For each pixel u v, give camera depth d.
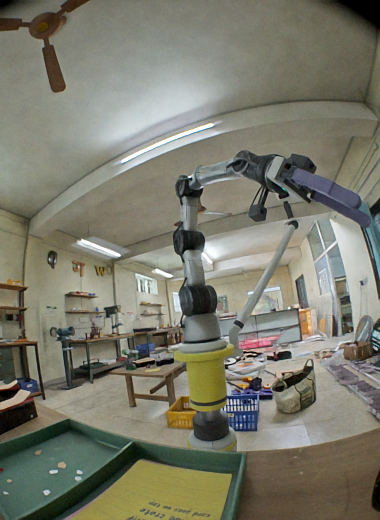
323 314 4.402
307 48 0.517
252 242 5.599
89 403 2.118
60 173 2.071
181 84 1.161
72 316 3.616
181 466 0.156
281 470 0.120
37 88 0.826
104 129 1.587
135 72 0.979
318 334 4.264
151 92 1.228
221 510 0.086
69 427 0.230
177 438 1.303
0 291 2.267
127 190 2.782
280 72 0.891
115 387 2.819
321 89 0.926
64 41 0.479
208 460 0.151
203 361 0.492
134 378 3.347
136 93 1.215
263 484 0.109
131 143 1.875
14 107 0.896
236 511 0.079
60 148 1.666
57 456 0.158
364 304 2.399
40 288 3.008
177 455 0.164
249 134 1.504
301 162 0.206
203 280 0.565
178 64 0.937
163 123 1.642
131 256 4.857
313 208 3.214
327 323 4.049
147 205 3.288
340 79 0.694
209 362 0.491
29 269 2.760
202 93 1.270
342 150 1.730
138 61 0.868
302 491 0.083
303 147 1.884
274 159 0.225
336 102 0.988
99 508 0.088
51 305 3.185
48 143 1.530
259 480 0.116
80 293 3.688
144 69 0.961
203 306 0.531
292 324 4.567
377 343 1.785
